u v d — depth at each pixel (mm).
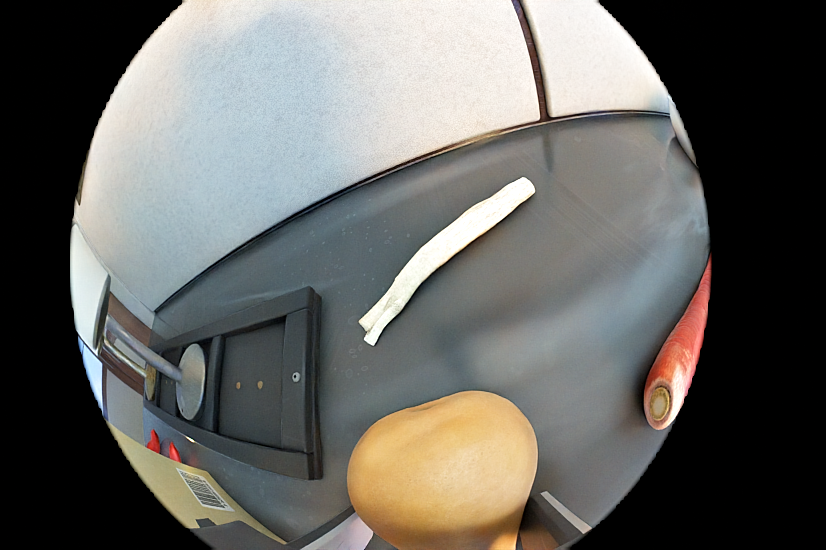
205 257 277
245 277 248
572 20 90
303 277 207
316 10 109
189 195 206
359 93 170
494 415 61
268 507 102
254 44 118
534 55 142
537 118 186
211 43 100
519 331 120
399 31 132
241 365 172
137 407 1035
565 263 125
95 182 114
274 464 109
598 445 64
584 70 132
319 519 93
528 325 119
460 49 143
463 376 120
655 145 116
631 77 105
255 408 145
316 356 156
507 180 176
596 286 109
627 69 100
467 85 167
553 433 83
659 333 69
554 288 122
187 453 147
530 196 160
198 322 252
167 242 245
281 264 230
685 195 76
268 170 209
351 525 52
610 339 90
